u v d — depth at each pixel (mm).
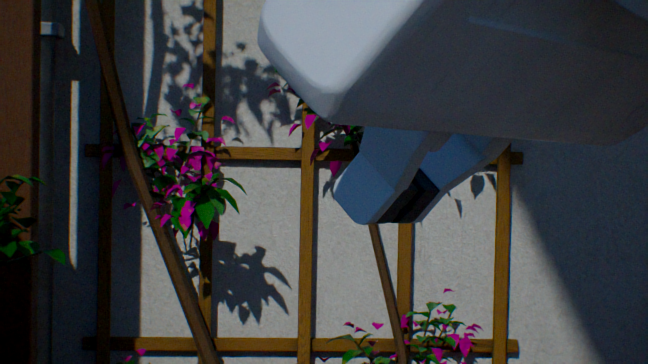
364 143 435
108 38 1803
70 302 1978
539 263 2041
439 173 457
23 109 1631
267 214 2000
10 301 1639
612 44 440
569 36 414
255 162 1995
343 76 345
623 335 2059
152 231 1928
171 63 1977
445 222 2025
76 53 1963
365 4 342
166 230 1926
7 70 1627
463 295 2033
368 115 362
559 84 429
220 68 1984
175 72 1978
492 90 400
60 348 1980
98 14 1770
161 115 1979
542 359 2048
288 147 1988
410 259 1993
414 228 2021
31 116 1632
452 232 2027
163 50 1975
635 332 2060
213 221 1839
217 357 1949
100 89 1940
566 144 2037
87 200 1974
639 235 2054
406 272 1993
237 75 1987
